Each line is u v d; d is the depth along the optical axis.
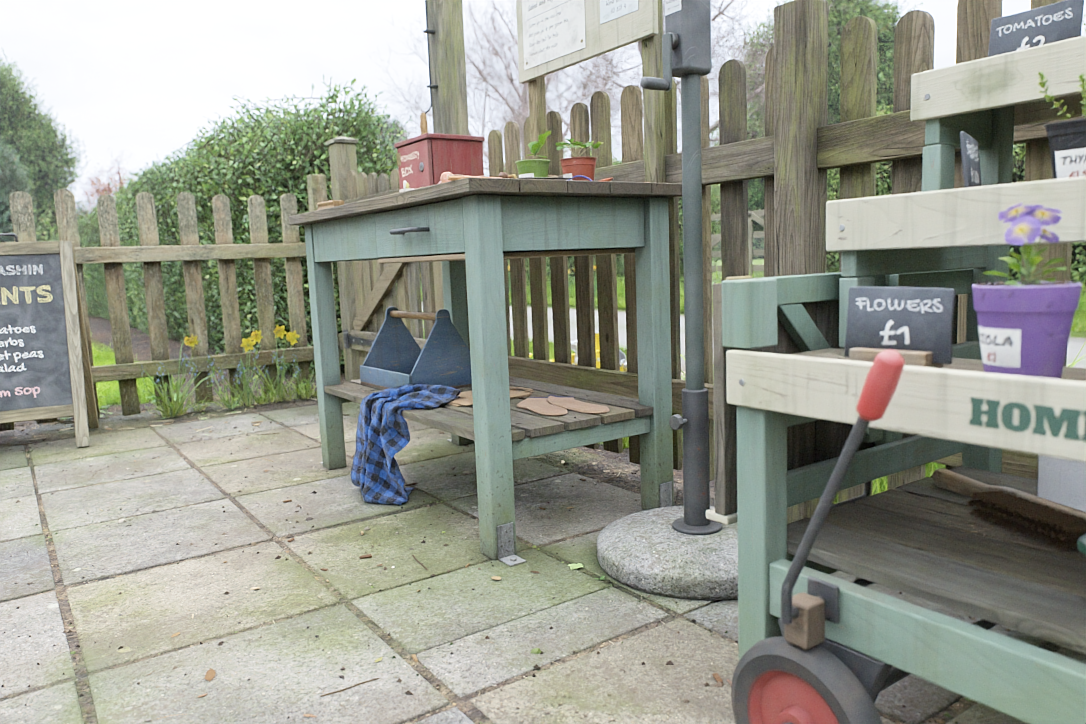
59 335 3.035
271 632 1.414
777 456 0.970
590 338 2.429
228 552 1.829
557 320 2.560
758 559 0.980
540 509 2.052
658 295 1.912
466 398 2.131
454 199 1.690
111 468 2.672
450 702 1.171
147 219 3.582
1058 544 0.929
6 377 2.948
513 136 2.655
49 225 23.250
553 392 2.208
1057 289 0.724
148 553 1.837
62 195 3.390
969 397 0.732
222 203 3.756
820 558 0.960
